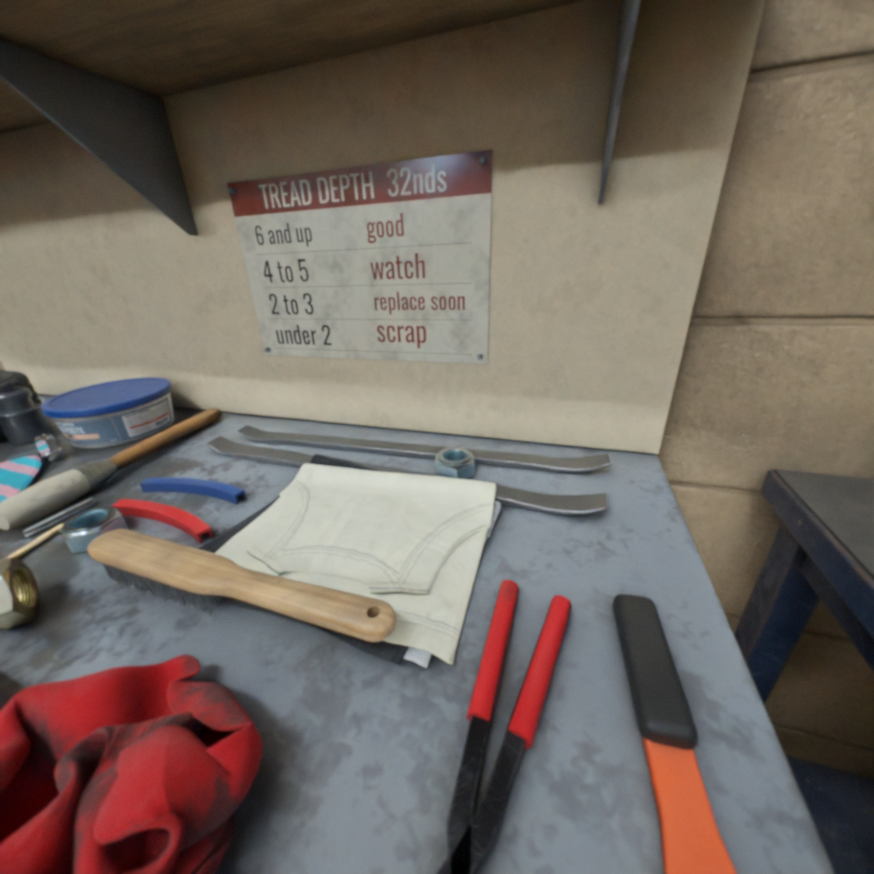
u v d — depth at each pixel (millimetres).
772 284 384
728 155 340
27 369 792
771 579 442
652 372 430
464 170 405
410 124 405
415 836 170
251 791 187
